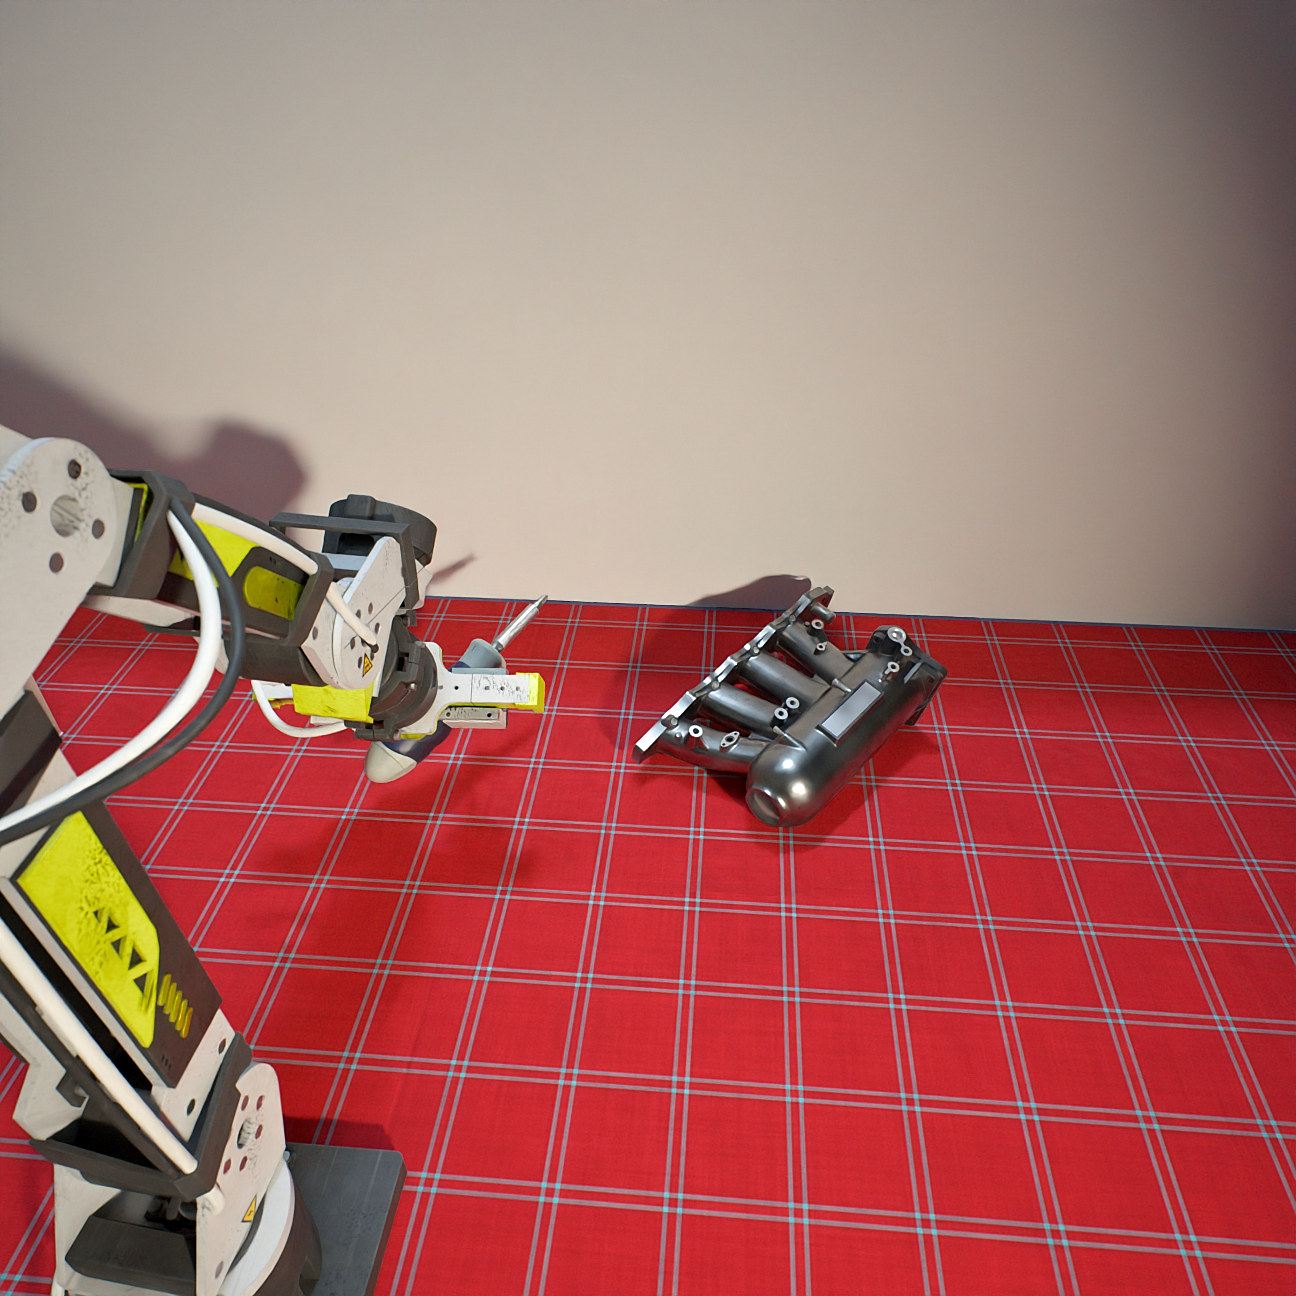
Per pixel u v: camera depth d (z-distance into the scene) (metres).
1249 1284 0.495
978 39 0.679
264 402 0.887
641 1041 0.604
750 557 0.942
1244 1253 0.506
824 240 0.766
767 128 0.723
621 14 0.688
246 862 0.720
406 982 0.639
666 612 0.974
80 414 0.909
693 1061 0.593
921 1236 0.514
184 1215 0.422
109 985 0.326
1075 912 0.679
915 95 0.702
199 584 0.298
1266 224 0.734
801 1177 0.538
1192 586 0.922
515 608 0.981
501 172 0.755
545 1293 0.494
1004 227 0.750
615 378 0.846
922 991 0.630
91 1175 0.407
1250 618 0.937
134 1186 0.405
